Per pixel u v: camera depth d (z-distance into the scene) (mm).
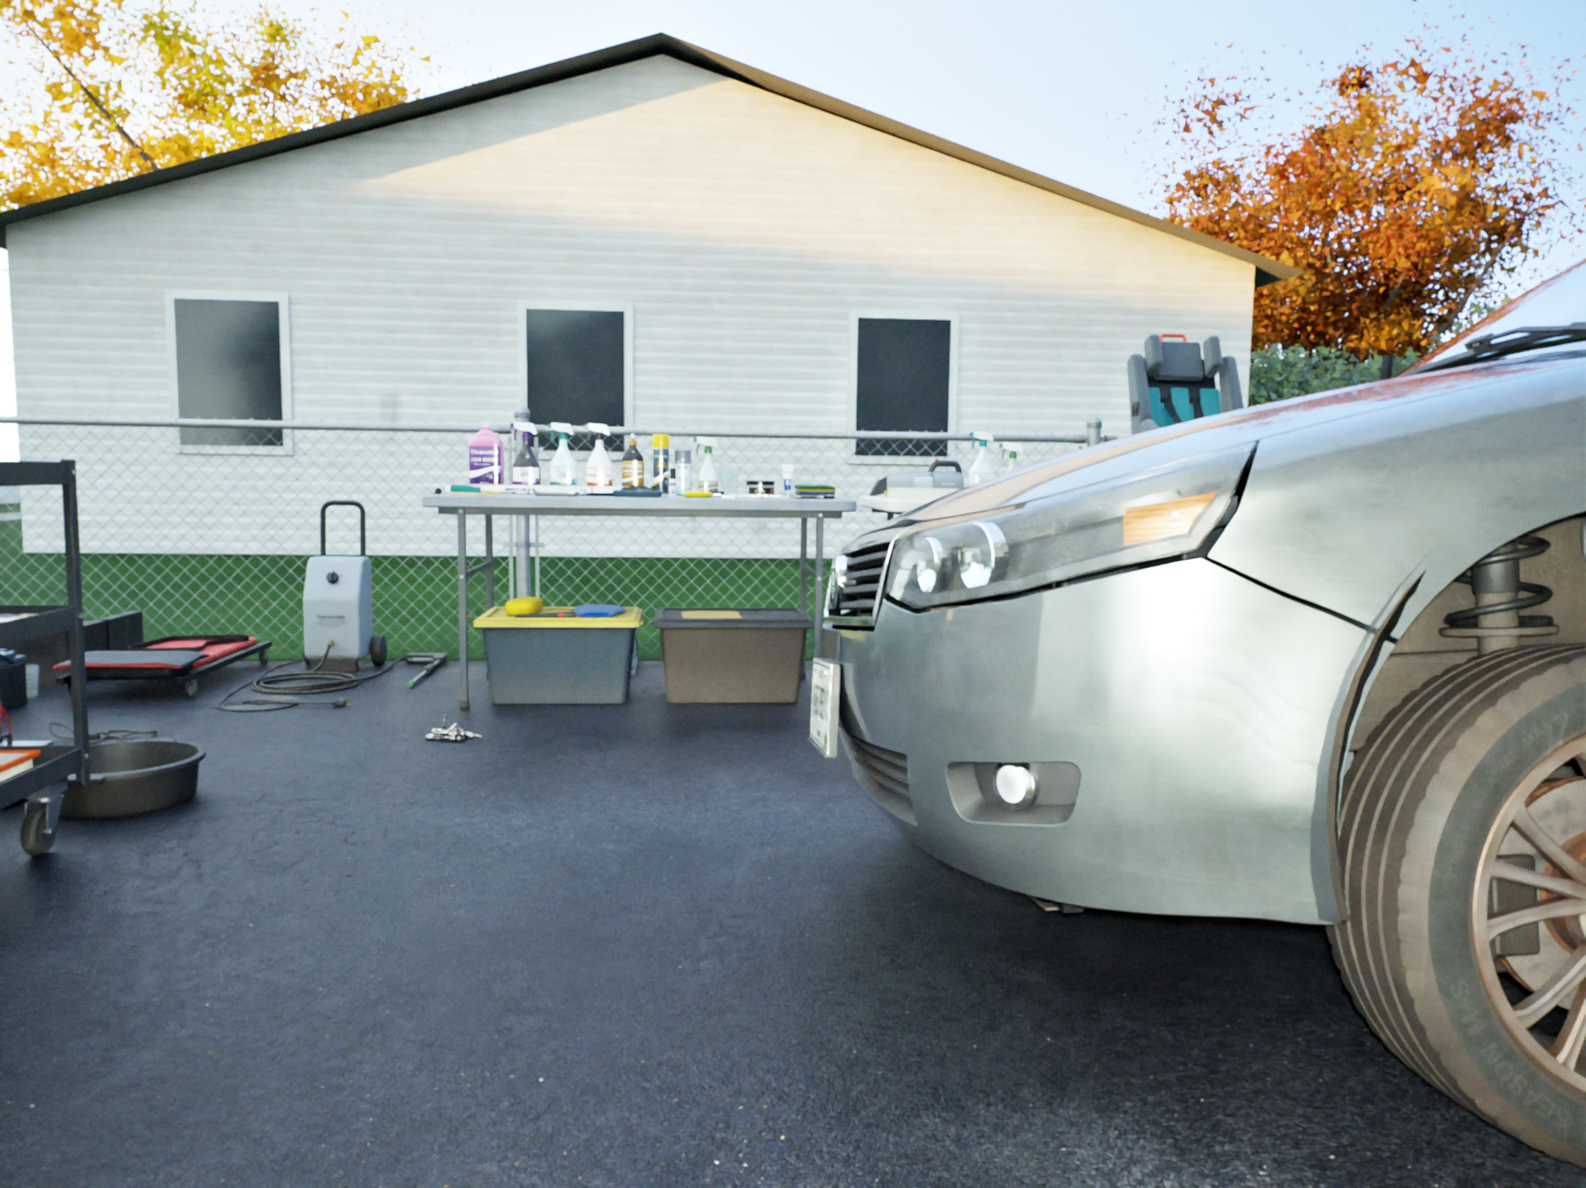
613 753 3603
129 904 2329
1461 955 1421
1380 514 1443
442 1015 1873
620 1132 1550
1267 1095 1668
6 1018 1851
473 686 4671
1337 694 1442
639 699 4452
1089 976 2051
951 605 1758
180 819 2884
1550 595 1703
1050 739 1549
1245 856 1492
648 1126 1565
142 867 2541
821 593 4324
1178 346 4943
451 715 4122
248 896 2378
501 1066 1716
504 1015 1875
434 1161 1482
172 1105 1605
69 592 2663
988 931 2244
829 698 2093
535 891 2423
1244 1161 1507
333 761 3463
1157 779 1496
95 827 2815
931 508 1911
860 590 2029
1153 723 1489
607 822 2900
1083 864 1570
